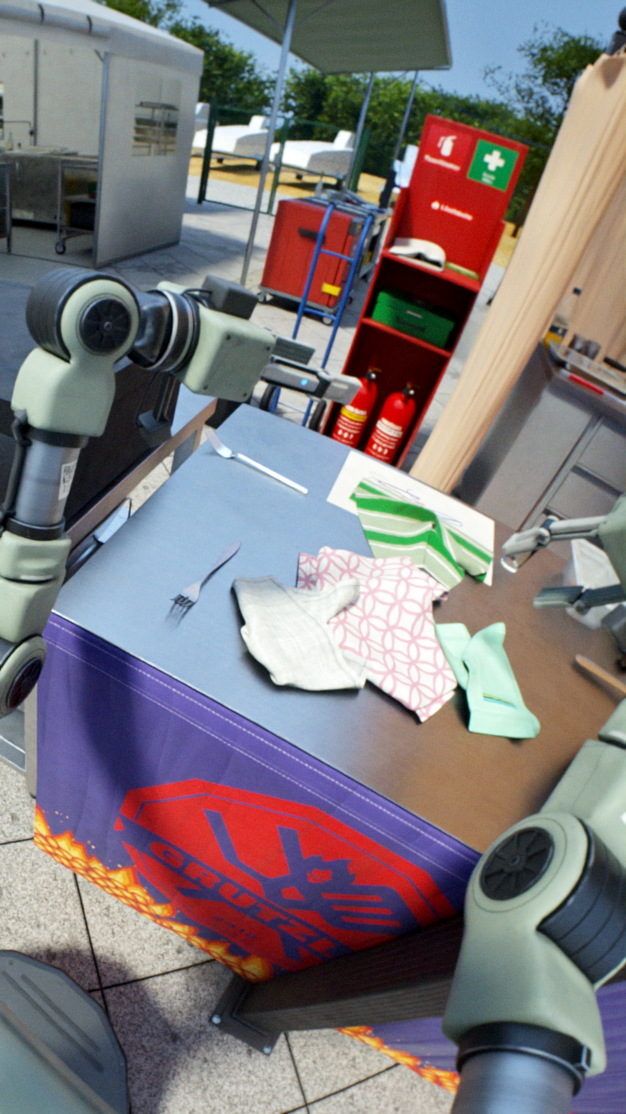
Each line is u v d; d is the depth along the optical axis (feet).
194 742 2.094
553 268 3.527
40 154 15.492
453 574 2.314
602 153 2.534
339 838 1.922
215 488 2.642
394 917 2.042
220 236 18.943
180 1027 3.598
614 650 2.069
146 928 4.060
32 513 1.399
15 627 1.535
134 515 2.490
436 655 1.953
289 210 10.709
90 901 4.196
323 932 2.521
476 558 2.412
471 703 1.825
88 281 1.023
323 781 1.779
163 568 2.283
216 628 2.091
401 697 1.851
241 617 2.127
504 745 1.766
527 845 0.839
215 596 2.192
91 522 2.576
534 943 0.690
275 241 11.495
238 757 1.985
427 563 2.365
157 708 2.100
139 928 4.061
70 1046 2.860
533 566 2.415
